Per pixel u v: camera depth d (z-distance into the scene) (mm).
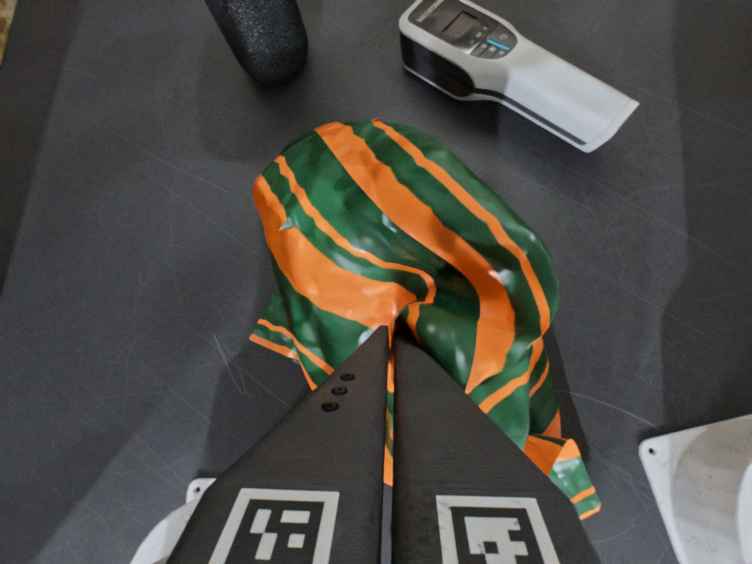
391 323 156
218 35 477
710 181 361
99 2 518
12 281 405
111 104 462
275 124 429
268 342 355
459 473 82
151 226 407
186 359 362
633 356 324
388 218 168
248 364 355
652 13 423
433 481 80
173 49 478
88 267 401
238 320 368
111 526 326
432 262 175
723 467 247
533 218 368
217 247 392
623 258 349
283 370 350
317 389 112
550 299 147
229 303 374
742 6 415
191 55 472
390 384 155
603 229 358
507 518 72
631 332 330
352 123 214
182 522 251
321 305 204
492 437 93
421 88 424
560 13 435
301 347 220
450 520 71
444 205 157
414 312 141
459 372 127
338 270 191
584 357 328
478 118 406
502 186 381
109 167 435
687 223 352
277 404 342
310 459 85
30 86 485
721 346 320
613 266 348
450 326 137
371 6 466
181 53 474
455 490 78
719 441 269
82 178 434
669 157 372
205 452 336
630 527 290
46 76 487
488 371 132
